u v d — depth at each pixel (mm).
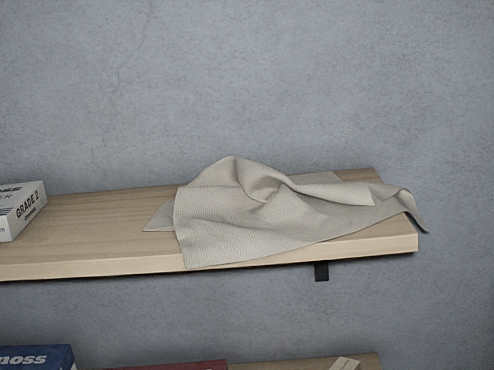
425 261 802
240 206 646
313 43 704
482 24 685
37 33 708
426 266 805
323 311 835
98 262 550
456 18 684
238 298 831
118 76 725
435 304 826
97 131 752
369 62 709
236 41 706
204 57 714
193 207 627
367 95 724
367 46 702
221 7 692
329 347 857
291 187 624
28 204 679
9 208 632
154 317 848
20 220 648
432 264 803
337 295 825
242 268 814
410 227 546
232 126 744
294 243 537
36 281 835
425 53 702
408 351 857
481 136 736
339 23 694
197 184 681
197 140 752
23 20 702
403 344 852
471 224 780
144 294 834
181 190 639
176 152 758
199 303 836
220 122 743
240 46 708
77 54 717
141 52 714
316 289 822
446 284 814
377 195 633
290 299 829
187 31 703
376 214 585
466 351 855
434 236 788
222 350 864
